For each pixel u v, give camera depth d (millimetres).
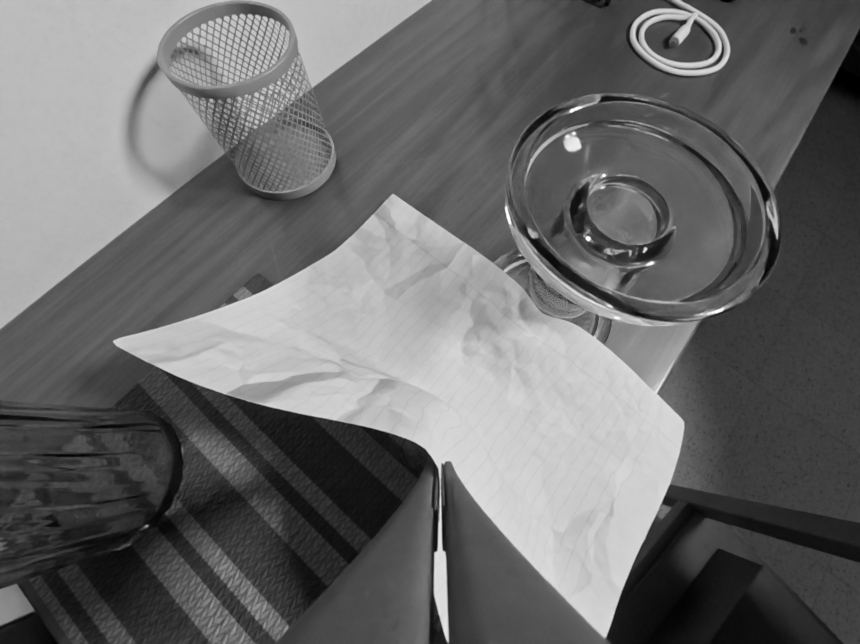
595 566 187
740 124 316
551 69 336
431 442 128
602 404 222
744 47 354
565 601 63
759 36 361
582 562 186
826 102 1386
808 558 838
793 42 360
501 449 216
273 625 182
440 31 353
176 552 192
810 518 478
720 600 567
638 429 220
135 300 248
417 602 64
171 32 204
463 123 310
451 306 244
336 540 196
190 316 244
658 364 238
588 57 344
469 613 61
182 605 184
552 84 329
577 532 197
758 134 312
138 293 250
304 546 195
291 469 208
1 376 228
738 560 602
